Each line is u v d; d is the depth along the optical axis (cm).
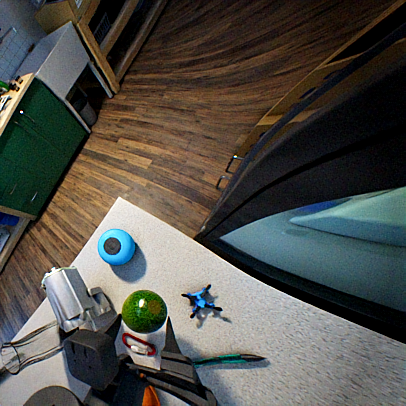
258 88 74.9
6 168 132.7
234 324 19.7
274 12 80.0
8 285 207.7
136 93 135.3
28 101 111.5
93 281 40.1
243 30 85.6
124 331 31.9
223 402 18.9
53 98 120.2
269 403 17.2
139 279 32.8
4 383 53.3
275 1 81.2
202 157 91.2
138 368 13.3
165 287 28.9
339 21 67.5
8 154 126.9
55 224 173.6
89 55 124.9
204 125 91.6
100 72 148.9
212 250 50.0
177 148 104.2
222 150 82.5
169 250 30.0
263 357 17.4
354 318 30.3
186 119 101.1
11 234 204.2
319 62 66.5
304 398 16.3
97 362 11.3
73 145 158.7
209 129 89.1
